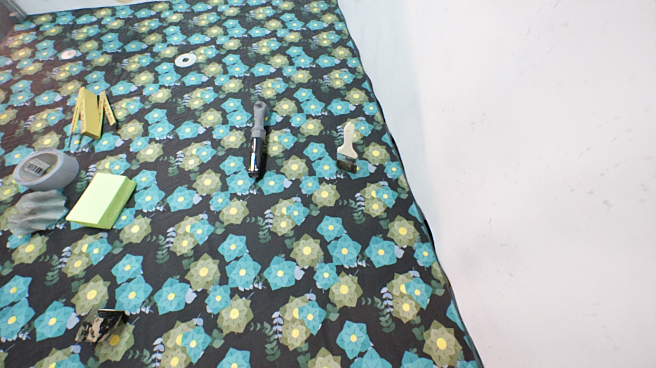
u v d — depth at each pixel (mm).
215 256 549
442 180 479
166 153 681
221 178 644
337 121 736
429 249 556
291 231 576
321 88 803
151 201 613
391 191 625
